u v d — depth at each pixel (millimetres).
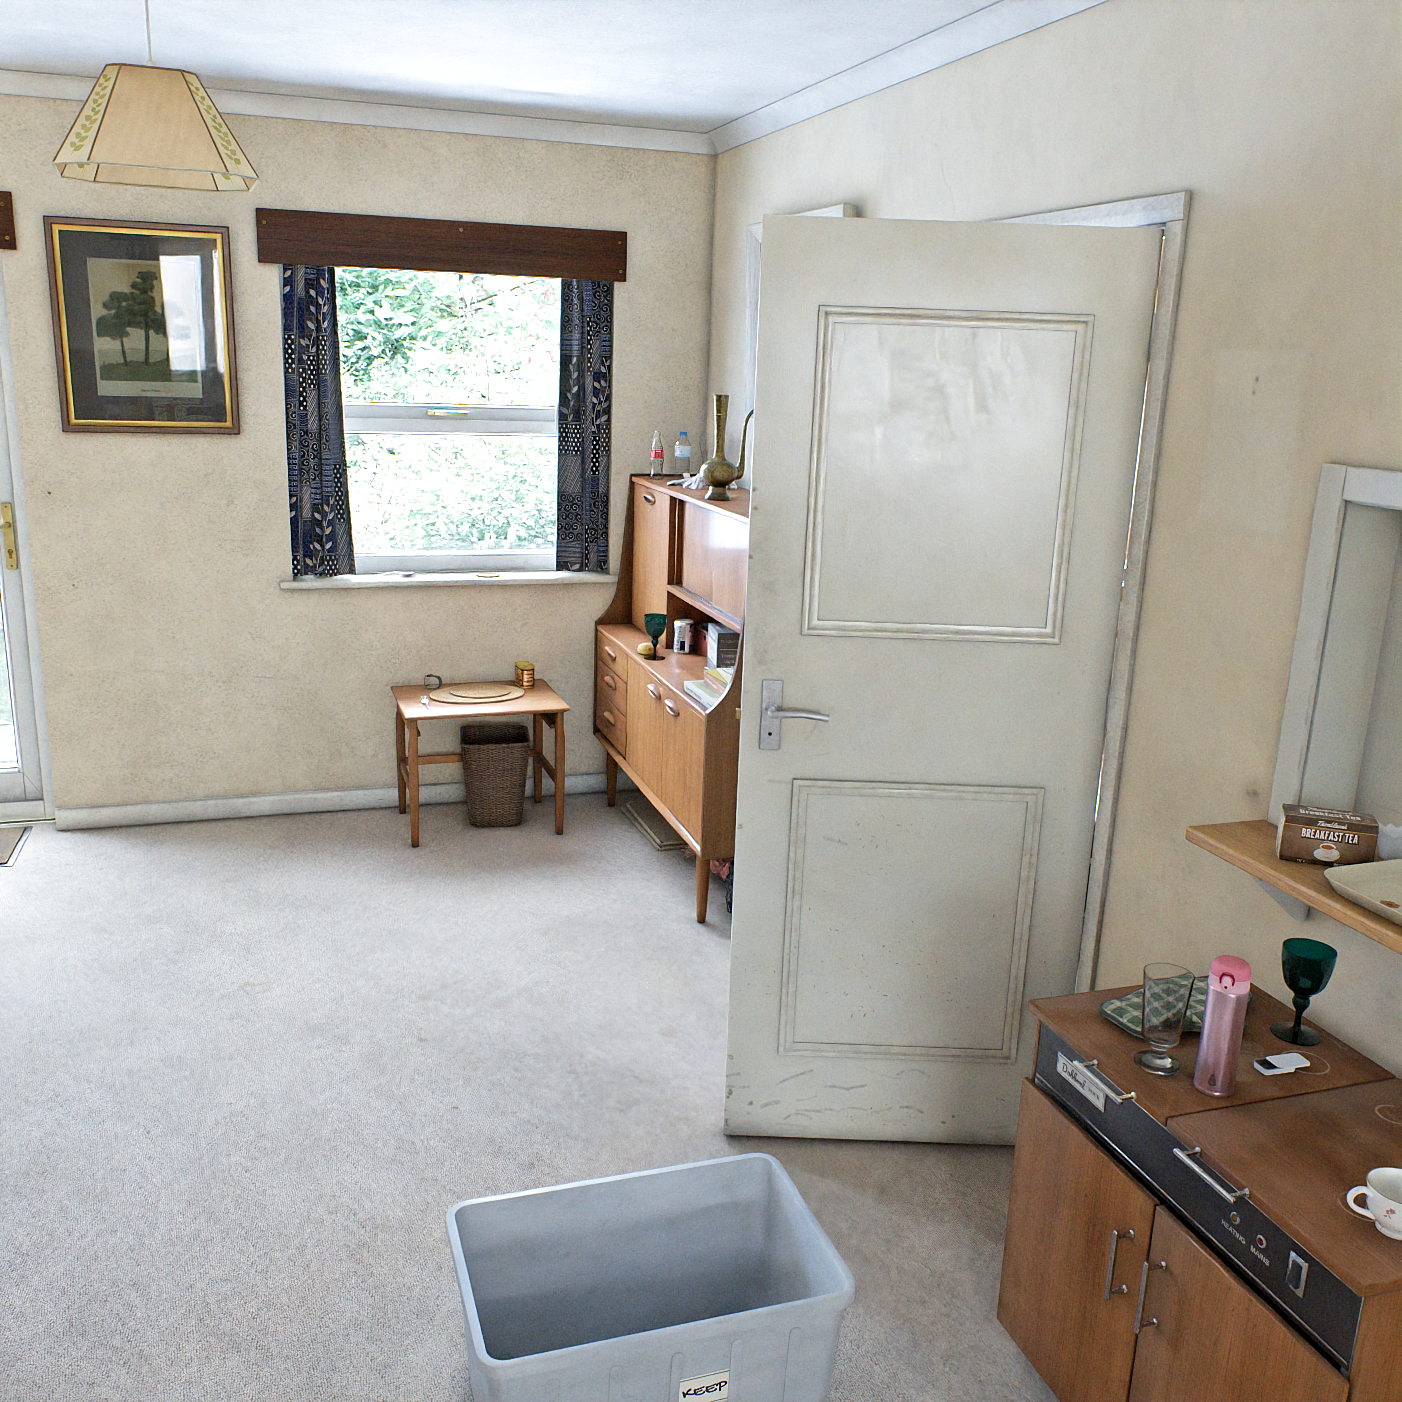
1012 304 2540
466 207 4628
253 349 4529
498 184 4642
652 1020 3531
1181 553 2505
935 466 2621
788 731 2764
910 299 2540
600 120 4582
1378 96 2020
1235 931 2414
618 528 5096
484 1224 2254
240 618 4740
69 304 4300
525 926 4076
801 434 2608
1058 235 2507
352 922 4061
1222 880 2440
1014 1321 2296
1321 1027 2225
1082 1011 2168
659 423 5042
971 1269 2605
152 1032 3380
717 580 4201
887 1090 2977
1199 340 2428
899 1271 2592
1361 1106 1915
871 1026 2936
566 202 4729
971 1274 2590
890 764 2780
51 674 4590
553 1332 2335
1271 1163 1769
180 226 4328
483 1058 3312
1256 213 2276
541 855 4651
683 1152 2952
